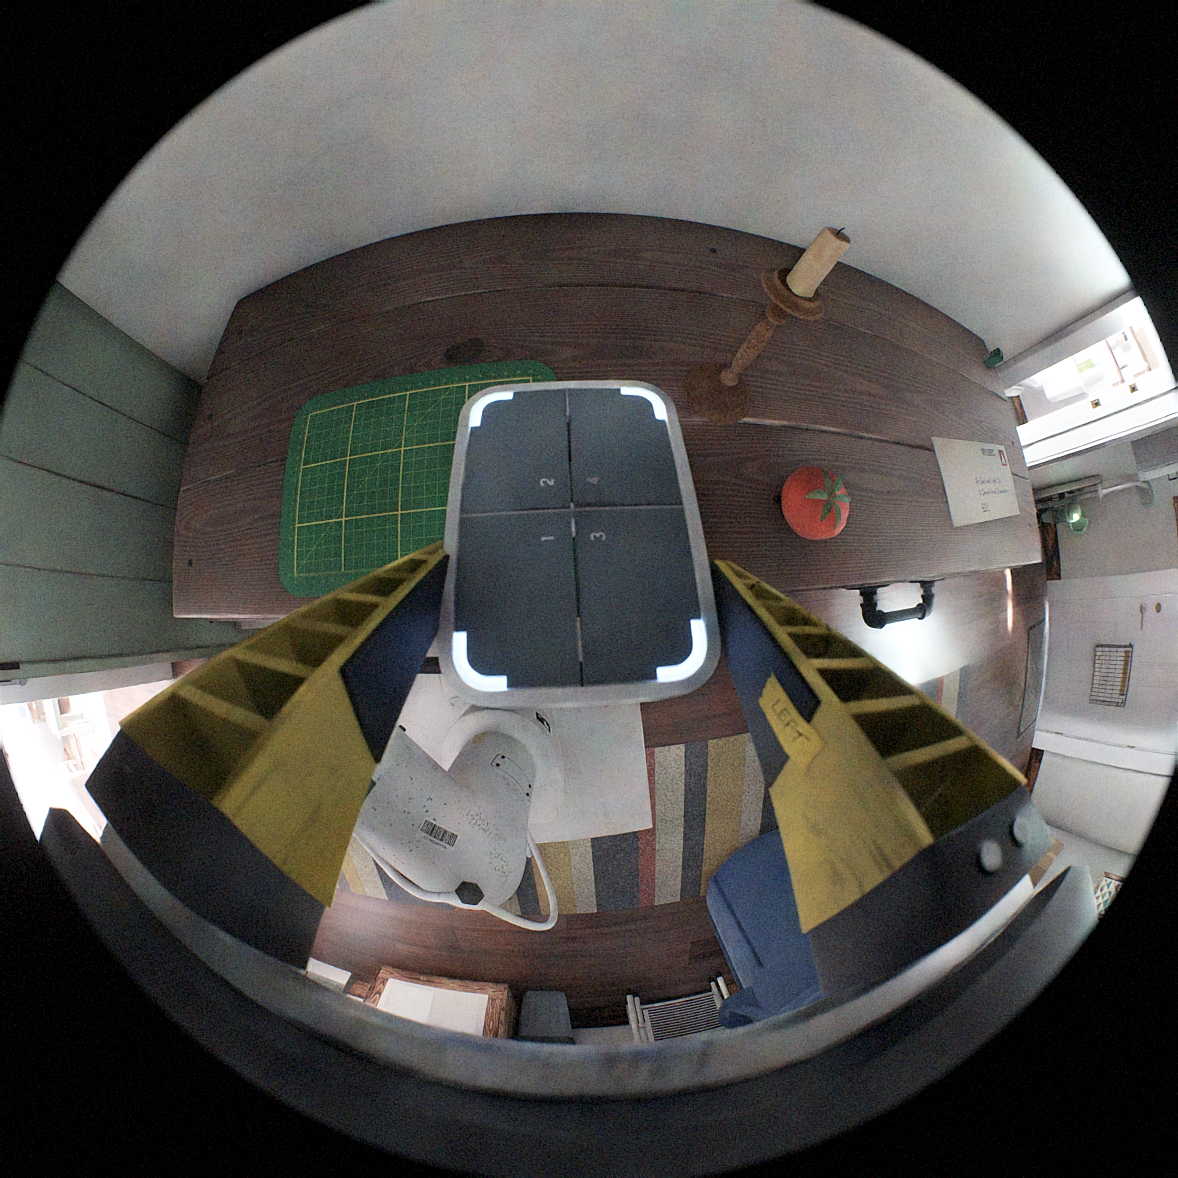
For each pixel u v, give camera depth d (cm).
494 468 9.5
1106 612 71.2
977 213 11.9
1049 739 107.9
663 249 30.6
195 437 26.1
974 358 34.5
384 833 17.4
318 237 24.5
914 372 32.3
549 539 8.9
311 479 26.7
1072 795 65.4
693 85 11.8
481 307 29.0
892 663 116.1
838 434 30.5
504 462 9.6
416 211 26.3
